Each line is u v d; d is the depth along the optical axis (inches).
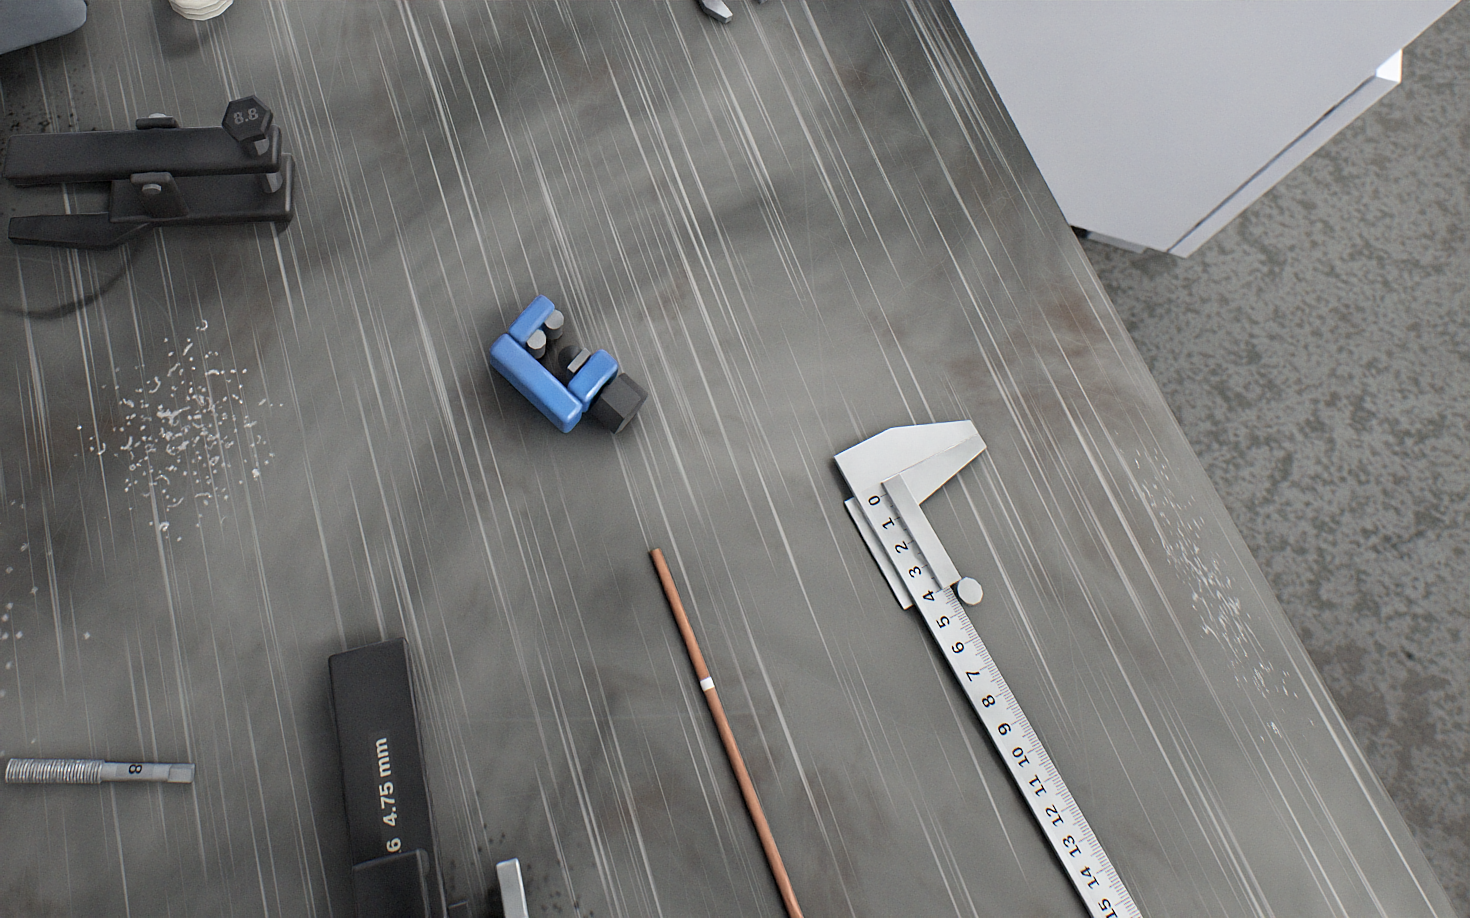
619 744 24.35
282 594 25.36
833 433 26.60
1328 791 24.27
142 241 28.26
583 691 24.69
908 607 25.31
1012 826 23.93
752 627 25.14
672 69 29.97
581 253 28.13
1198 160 55.95
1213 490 26.26
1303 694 24.86
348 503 26.03
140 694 24.71
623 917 23.33
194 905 23.43
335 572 25.52
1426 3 44.89
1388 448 60.91
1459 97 68.01
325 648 24.98
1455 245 64.82
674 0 30.72
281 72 29.93
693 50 30.17
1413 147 66.88
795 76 29.90
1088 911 23.42
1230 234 64.93
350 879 23.55
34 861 23.71
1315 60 48.71
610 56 30.11
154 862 23.68
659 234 28.31
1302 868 23.81
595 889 23.49
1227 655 25.08
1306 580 58.61
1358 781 24.34
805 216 28.50
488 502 26.03
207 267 28.02
